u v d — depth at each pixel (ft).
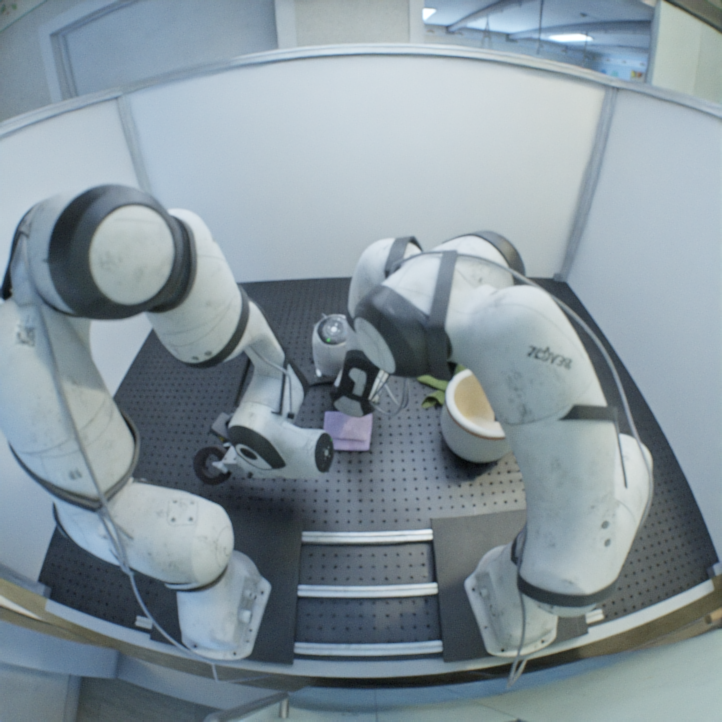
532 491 1.077
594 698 1.090
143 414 3.068
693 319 2.293
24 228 0.618
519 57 2.630
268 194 3.840
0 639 1.622
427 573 2.067
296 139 3.406
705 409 2.150
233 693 3.152
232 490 2.536
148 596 1.891
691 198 2.111
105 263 0.618
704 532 1.906
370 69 2.896
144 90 2.841
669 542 1.936
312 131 3.350
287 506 2.449
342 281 4.569
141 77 3.160
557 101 2.973
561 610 0.897
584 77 2.664
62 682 2.511
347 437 2.801
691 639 1.496
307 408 3.107
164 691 3.027
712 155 1.744
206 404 3.156
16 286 0.713
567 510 0.962
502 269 1.184
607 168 3.233
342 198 3.901
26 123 1.661
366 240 4.283
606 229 3.470
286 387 1.901
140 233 0.665
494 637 1.634
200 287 1.088
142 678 3.102
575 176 3.561
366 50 2.691
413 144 3.452
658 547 1.932
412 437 2.858
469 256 1.147
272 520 2.285
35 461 0.707
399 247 1.393
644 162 2.608
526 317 0.910
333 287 4.473
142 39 2.813
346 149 3.499
